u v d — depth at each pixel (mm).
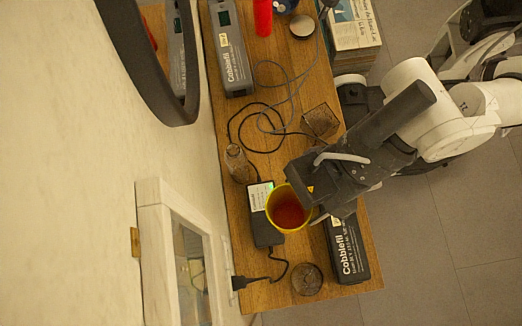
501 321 1789
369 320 1793
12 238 149
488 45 1086
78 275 195
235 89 1090
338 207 570
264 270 996
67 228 192
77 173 213
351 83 1920
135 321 261
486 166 2012
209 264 516
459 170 2006
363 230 1026
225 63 1106
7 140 156
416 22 2275
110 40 309
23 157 165
